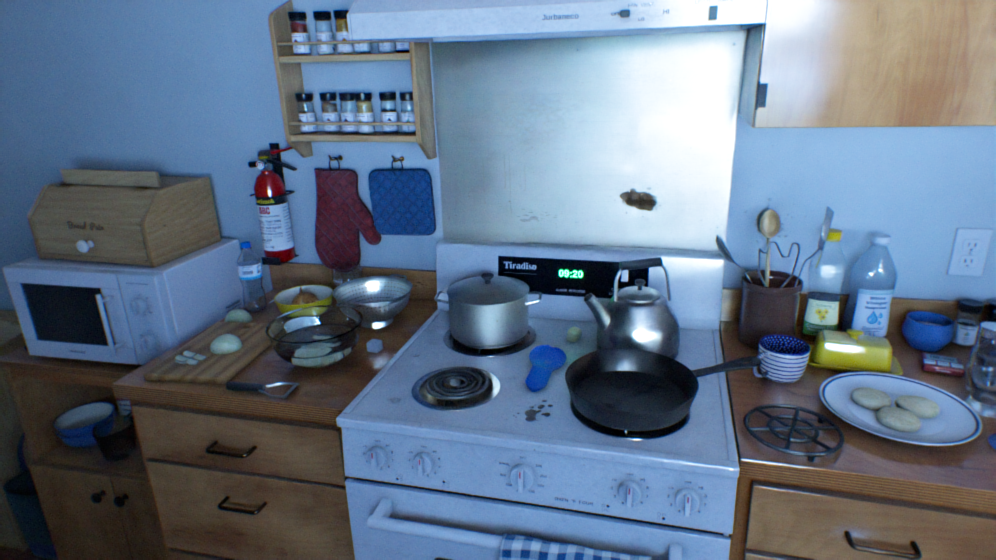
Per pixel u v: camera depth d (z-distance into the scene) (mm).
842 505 1108
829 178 1513
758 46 1224
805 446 1145
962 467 1081
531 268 1691
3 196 2182
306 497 1430
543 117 1632
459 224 1790
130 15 1836
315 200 1884
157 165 1984
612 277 1641
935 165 1450
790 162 1522
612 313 1462
